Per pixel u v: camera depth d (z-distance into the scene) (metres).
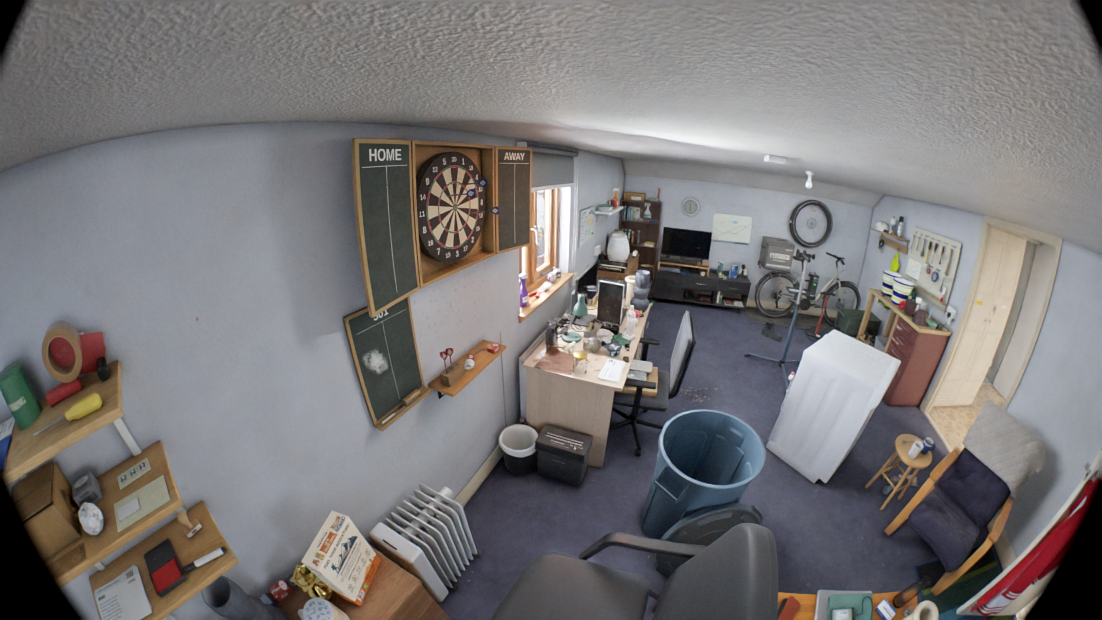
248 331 0.608
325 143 0.766
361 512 0.940
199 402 0.454
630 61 0.406
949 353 1.556
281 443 0.675
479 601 1.050
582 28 0.303
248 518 0.505
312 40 0.248
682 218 4.701
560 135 1.574
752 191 4.187
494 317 1.821
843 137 0.617
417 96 0.612
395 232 0.975
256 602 0.316
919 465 0.943
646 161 4.424
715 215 4.494
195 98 0.269
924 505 0.717
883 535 0.902
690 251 4.579
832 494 1.390
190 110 0.304
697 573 0.663
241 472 0.529
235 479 0.505
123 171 0.259
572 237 2.912
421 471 1.300
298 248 0.742
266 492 0.590
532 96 0.675
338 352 0.897
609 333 2.309
